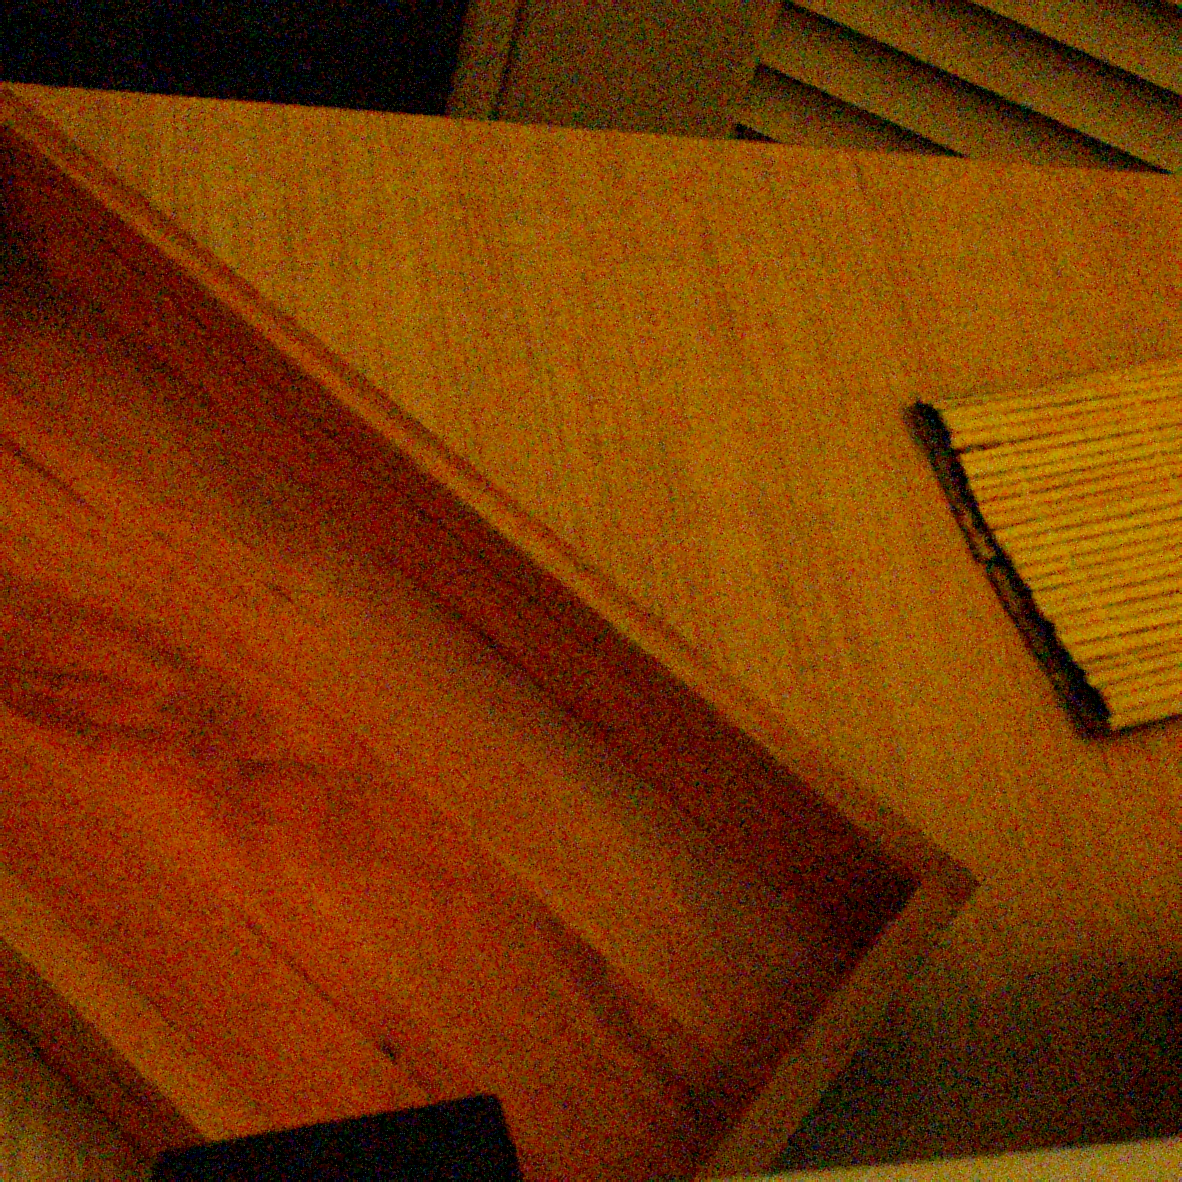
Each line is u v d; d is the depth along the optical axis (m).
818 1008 0.369
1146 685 0.472
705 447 0.498
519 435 0.484
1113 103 0.715
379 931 0.381
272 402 0.429
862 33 0.726
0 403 0.436
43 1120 0.353
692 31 0.749
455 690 0.420
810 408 0.517
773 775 0.385
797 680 0.460
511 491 0.473
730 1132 0.331
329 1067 0.362
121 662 0.403
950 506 0.508
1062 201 0.602
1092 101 0.716
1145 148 0.720
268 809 0.391
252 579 0.424
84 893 0.370
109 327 0.457
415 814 0.399
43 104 0.512
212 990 0.365
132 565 0.418
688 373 0.513
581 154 0.556
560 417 0.492
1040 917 0.437
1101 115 0.718
